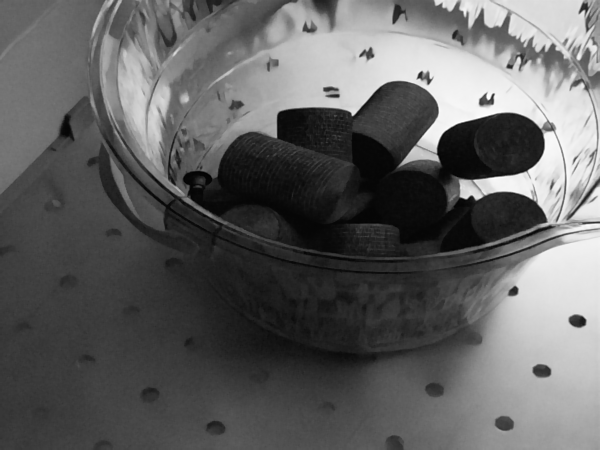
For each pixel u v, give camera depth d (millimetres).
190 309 999
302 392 965
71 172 1060
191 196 952
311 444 945
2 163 1752
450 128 995
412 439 947
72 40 1723
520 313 997
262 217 893
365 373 973
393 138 983
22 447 944
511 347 983
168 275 1014
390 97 1009
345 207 916
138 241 1028
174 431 950
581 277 1012
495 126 935
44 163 1855
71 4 1668
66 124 1844
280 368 975
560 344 984
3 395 964
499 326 992
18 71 1651
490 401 962
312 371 974
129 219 805
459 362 977
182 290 1007
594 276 1013
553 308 999
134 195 1049
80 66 1782
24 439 947
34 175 1850
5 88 1648
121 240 1029
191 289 1007
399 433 949
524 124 939
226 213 904
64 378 971
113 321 994
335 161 897
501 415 956
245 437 948
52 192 1051
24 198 1048
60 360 978
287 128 954
